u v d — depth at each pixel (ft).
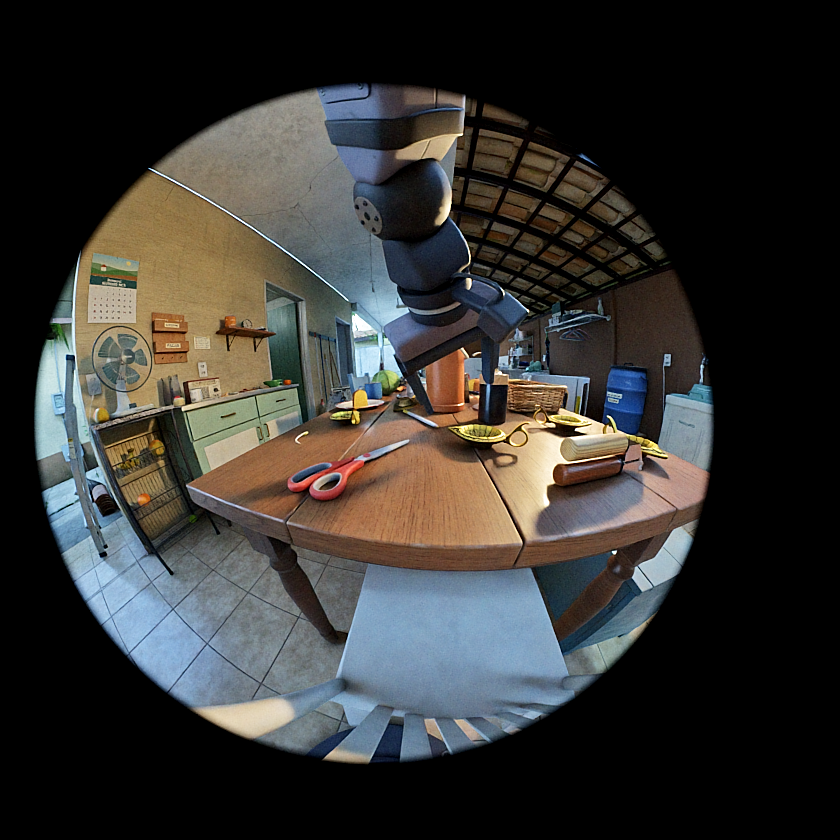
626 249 2.142
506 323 0.307
